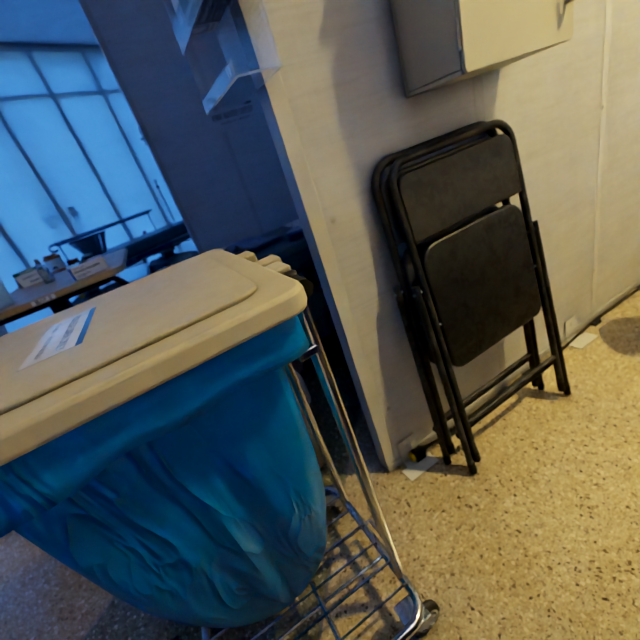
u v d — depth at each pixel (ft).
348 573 3.162
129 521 1.386
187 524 1.532
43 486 1.061
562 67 3.486
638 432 3.479
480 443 3.926
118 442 1.126
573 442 3.595
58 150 12.690
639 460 3.245
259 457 1.568
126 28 7.856
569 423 3.799
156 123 8.584
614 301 5.303
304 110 2.455
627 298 5.343
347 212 2.829
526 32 2.411
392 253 2.982
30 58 12.005
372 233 2.993
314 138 2.541
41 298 3.748
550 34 2.514
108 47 7.803
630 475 3.157
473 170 3.060
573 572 2.681
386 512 3.558
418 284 3.038
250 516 1.728
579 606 2.505
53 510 1.229
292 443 1.645
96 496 1.281
